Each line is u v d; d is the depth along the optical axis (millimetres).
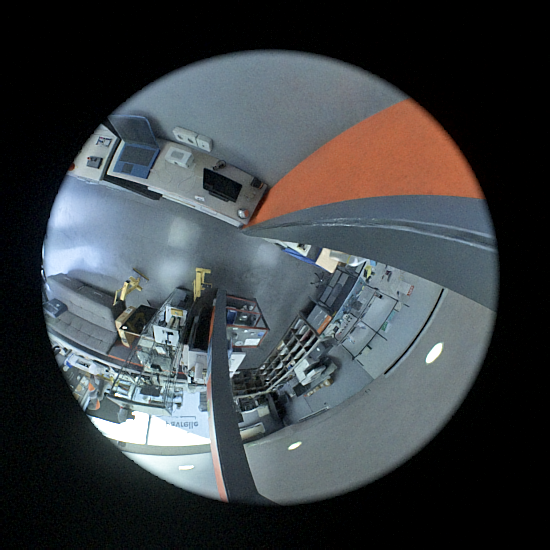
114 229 710
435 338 358
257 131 245
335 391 1549
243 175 565
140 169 276
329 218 140
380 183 81
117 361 665
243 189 608
